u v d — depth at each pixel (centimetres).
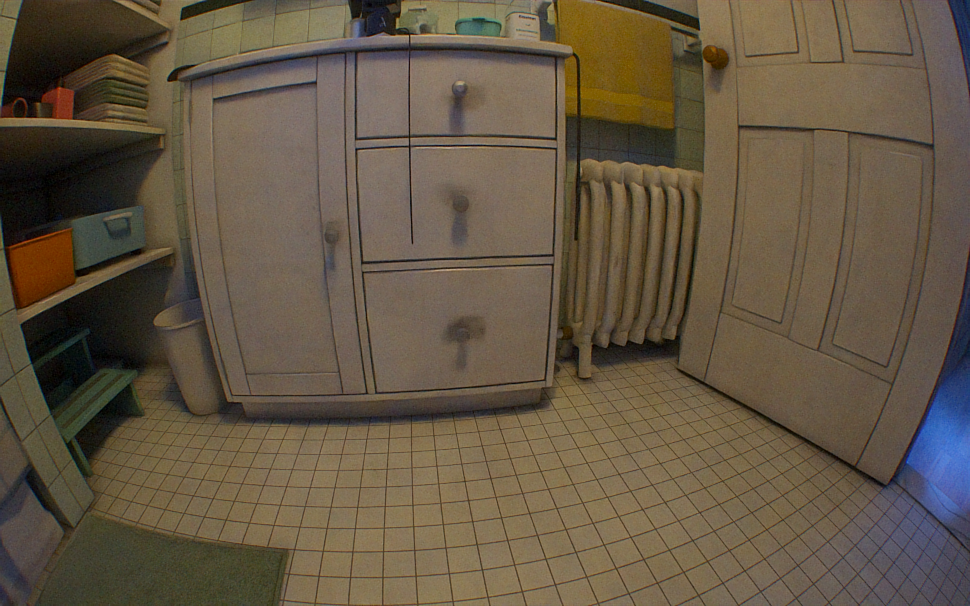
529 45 62.7
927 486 33.6
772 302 74.7
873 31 32.7
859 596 23.8
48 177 73.1
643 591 41.6
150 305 99.0
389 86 62.8
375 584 45.0
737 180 79.7
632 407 90.3
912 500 33.8
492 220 73.6
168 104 81.9
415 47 61.0
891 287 44.6
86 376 68.8
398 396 82.2
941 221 30.8
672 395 94.0
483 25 65.3
